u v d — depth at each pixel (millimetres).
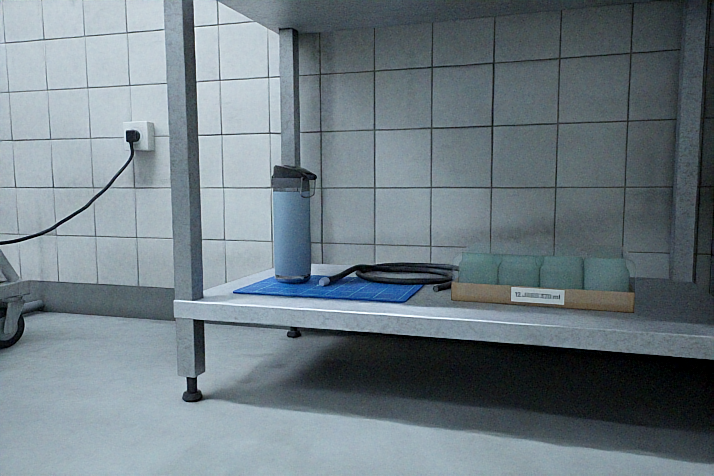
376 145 1573
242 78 1674
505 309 1038
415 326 994
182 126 1096
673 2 1336
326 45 1590
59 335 1661
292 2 1320
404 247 1576
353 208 1609
